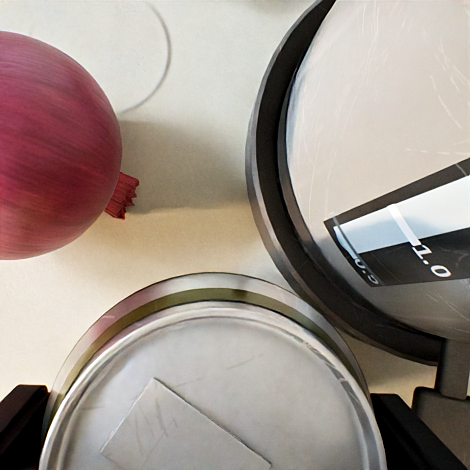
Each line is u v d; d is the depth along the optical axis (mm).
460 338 128
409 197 88
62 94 115
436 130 75
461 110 69
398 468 70
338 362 63
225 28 190
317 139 121
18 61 111
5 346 168
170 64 186
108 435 62
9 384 166
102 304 173
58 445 61
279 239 159
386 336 160
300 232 159
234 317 65
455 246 84
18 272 171
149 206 179
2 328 168
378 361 179
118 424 62
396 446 71
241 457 63
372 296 138
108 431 63
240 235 180
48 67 116
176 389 64
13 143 107
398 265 107
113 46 185
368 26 92
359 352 179
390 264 110
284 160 153
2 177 108
